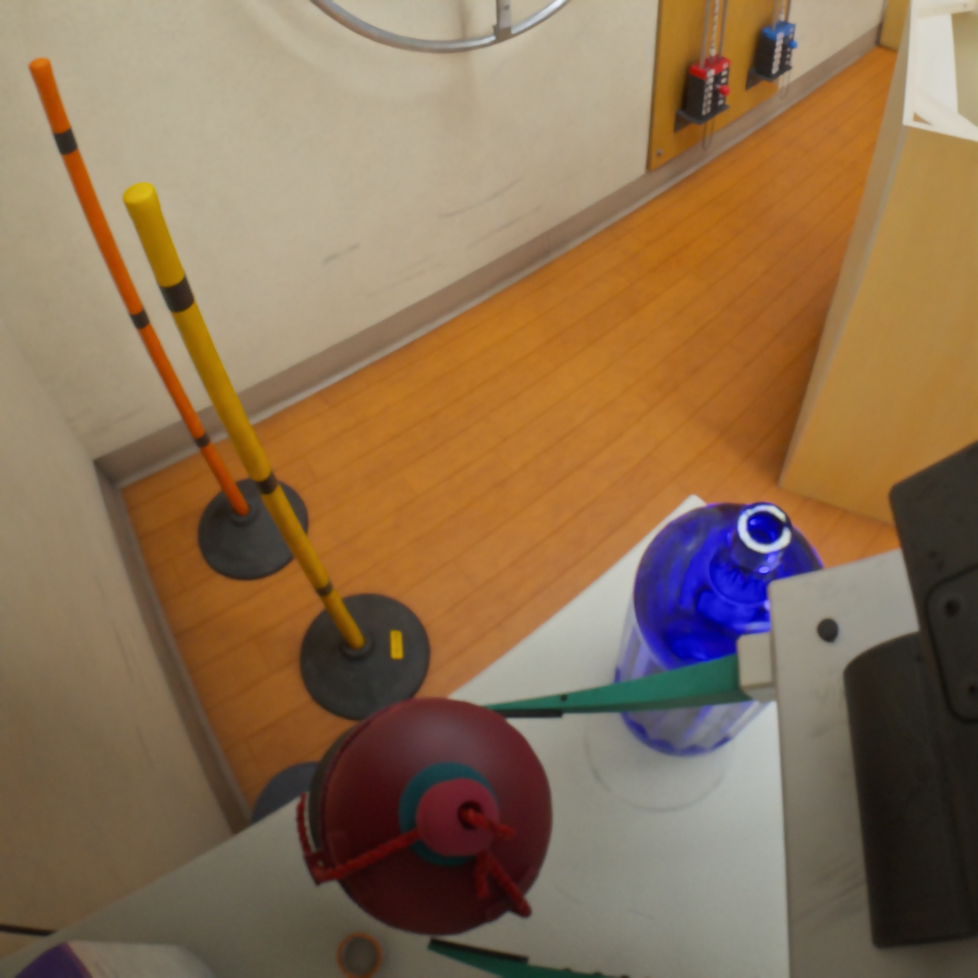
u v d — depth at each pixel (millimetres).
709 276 1750
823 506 1124
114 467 1138
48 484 772
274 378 1348
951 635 66
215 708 789
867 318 942
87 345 1047
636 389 1431
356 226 1376
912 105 854
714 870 207
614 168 1910
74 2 896
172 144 1064
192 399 1228
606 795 247
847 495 1096
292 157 1228
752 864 208
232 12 1069
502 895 115
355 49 1247
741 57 2147
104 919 168
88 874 282
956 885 63
